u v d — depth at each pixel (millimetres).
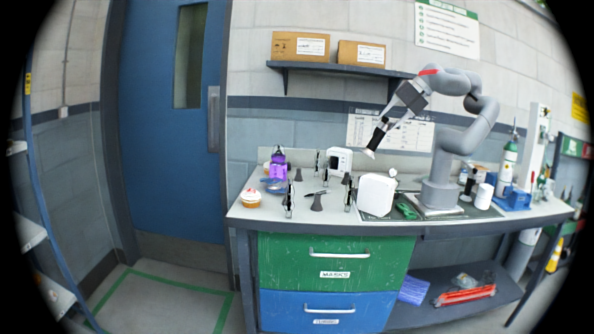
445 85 700
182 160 1510
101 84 1234
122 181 1538
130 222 1625
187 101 2843
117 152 1479
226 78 1225
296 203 902
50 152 938
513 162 886
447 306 1092
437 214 823
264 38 1173
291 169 1266
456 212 830
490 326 1088
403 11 1105
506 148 903
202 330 1193
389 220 799
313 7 1123
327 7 1121
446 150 826
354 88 1225
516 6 1003
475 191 1058
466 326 1158
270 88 1239
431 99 1221
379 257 827
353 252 823
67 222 1070
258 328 979
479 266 1390
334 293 880
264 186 1036
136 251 1685
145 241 1692
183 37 2475
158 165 1525
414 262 1482
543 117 935
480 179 1157
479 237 1435
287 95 1246
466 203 924
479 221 768
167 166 1524
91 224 1314
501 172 933
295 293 880
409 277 1364
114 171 1452
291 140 1304
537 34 1034
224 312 1370
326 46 1014
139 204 1609
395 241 809
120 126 1463
